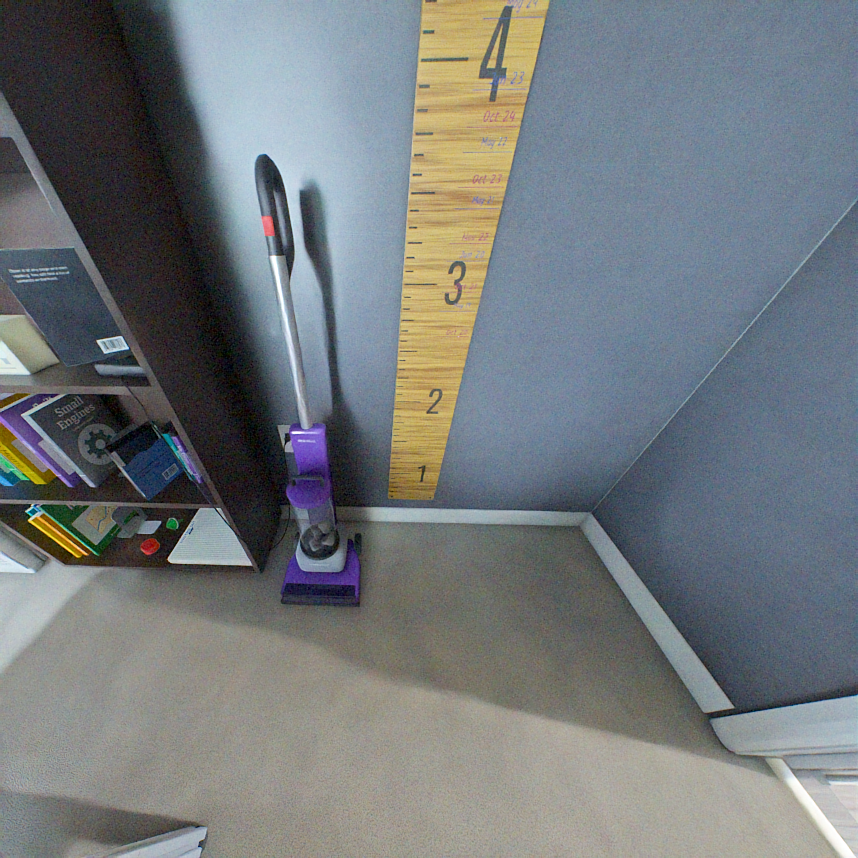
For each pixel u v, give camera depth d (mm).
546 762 685
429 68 442
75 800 644
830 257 563
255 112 490
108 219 416
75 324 600
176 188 558
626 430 899
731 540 710
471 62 437
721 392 737
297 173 538
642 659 846
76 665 843
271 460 1042
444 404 839
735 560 702
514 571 1063
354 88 469
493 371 785
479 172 516
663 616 865
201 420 647
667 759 688
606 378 787
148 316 492
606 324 695
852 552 531
